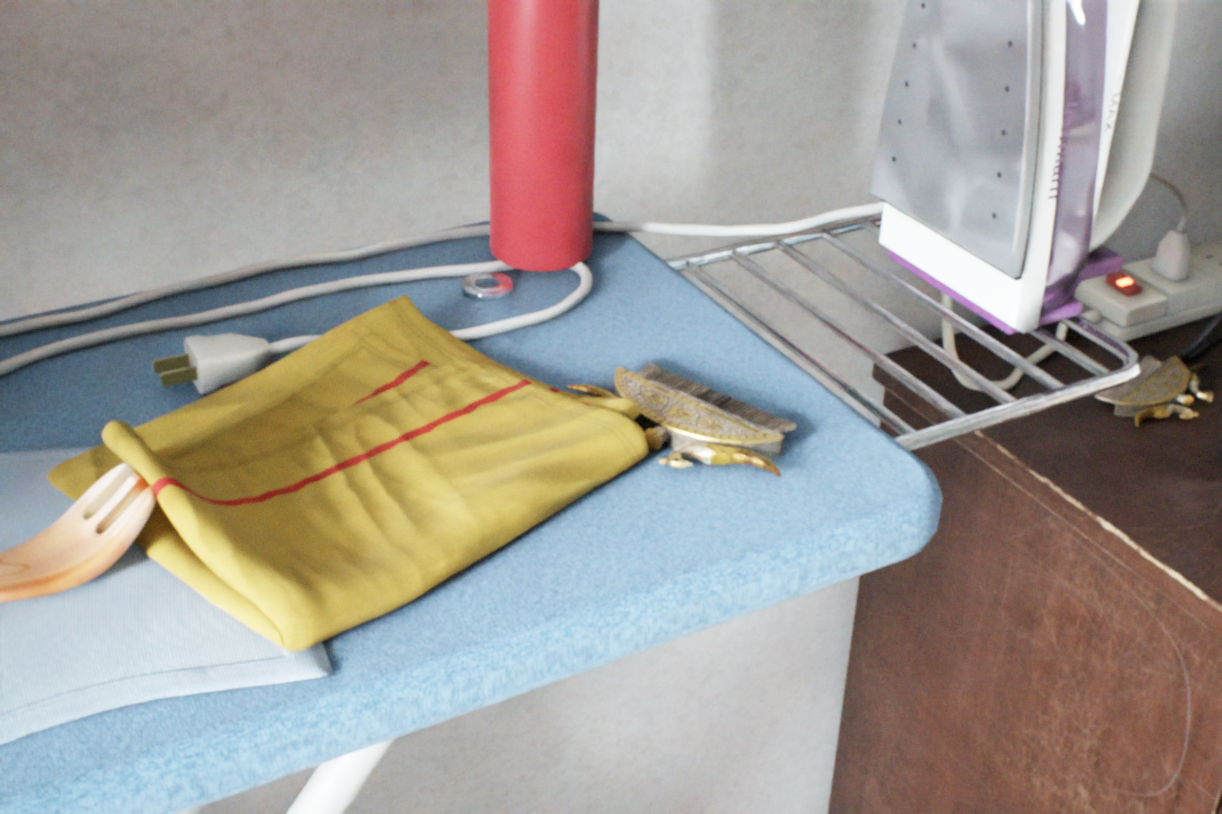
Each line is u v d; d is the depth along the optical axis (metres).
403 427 0.649
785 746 1.321
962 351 1.123
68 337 0.723
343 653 0.540
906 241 0.832
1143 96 0.803
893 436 1.142
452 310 0.755
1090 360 0.765
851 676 1.273
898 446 0.664
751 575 0.592
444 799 1.143
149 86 0.788
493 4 0.727
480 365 0.698
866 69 1.015
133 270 0.830
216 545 0.551
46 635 0.542
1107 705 1.005
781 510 0.620
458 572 0.580
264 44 0.807
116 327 0.733
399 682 0.531
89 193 0.798
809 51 0.985
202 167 0.822
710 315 0.758
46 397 0.678
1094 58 0.756
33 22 0.745
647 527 0.608
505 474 0.610
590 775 1.212
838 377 0.745
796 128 1.009
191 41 0.787
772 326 0.787
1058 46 0.716
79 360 0.706
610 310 0.760
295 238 0.868
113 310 0.741
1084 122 0.771
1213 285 1.160
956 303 1.165
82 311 0.734
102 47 0.767
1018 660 1.075
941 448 1.095
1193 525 0.946
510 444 0.639
